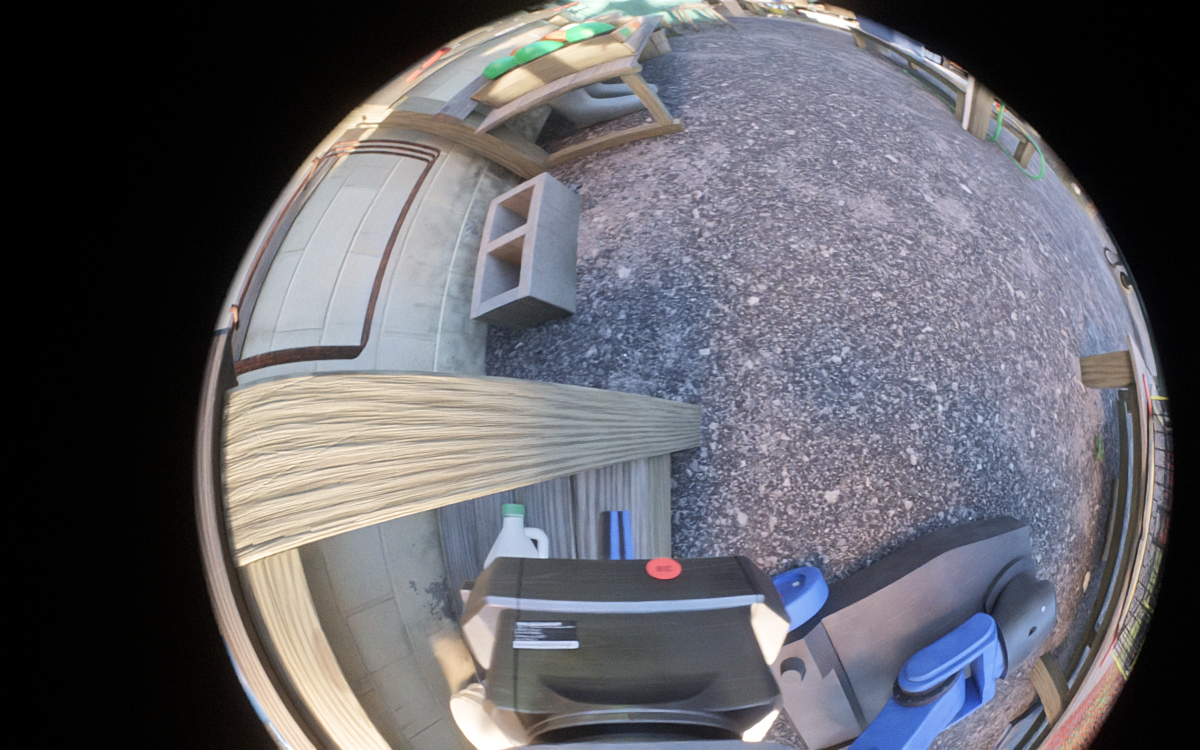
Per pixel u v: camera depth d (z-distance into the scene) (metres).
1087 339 0.380
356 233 0.358
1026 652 0.322
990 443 0.625
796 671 0.561
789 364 0.750
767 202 0.704
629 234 0.809
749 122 0.660
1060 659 0.483
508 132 0.574
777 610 0.126
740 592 0.122
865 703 0.606
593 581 0.121
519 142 0.647
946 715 0.382
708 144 0.711
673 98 0.697
